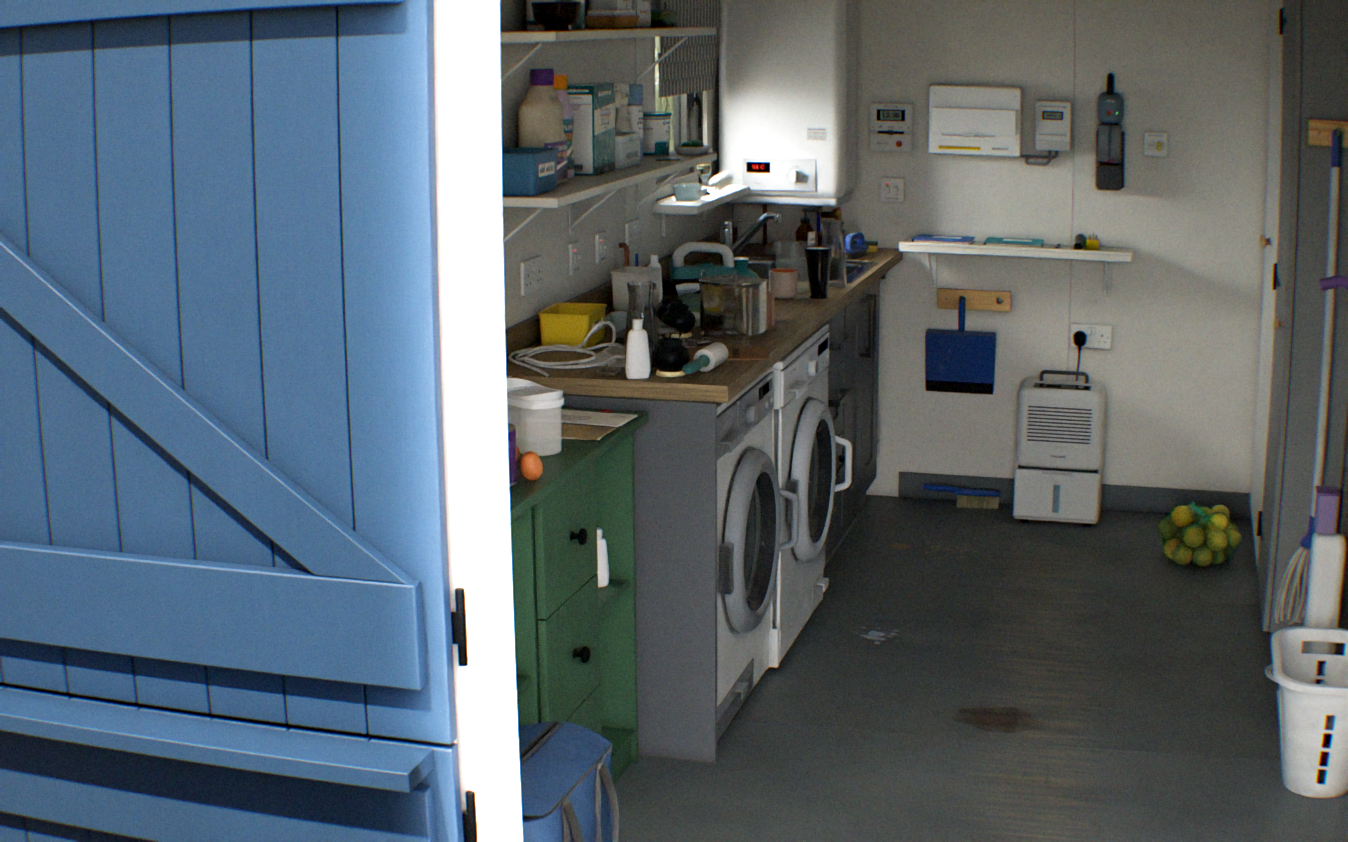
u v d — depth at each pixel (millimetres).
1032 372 6273
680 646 4151
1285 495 4699
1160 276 6070
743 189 6002
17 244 1750
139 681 1831
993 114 5999
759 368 4277
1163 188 5999
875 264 5891
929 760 4188
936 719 4437
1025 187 6133
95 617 1803
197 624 1772
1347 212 4484
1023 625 5117
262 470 1715
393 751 1748
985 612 5237
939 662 4835
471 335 1722
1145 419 6196
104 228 1720
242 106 1654
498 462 1778
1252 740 4229
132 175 1699
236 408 1727
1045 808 3904
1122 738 4280
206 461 1728
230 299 1702
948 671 4766
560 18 4101
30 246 1746
